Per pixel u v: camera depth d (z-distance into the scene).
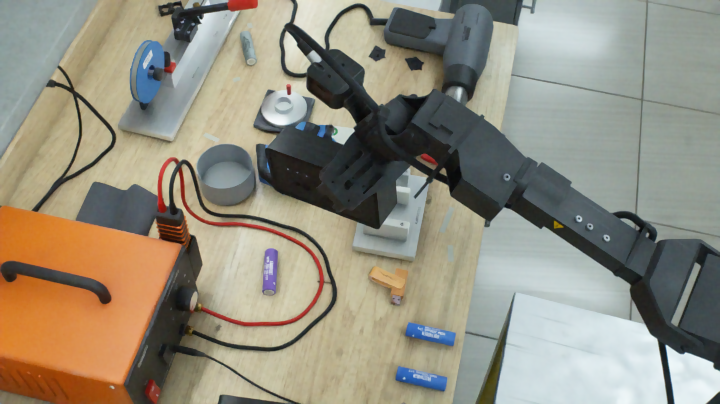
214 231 1.199
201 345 1.097
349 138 0.852
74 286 0.957
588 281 2.208
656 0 2.848
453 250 1.193
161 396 1.056
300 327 1.116
